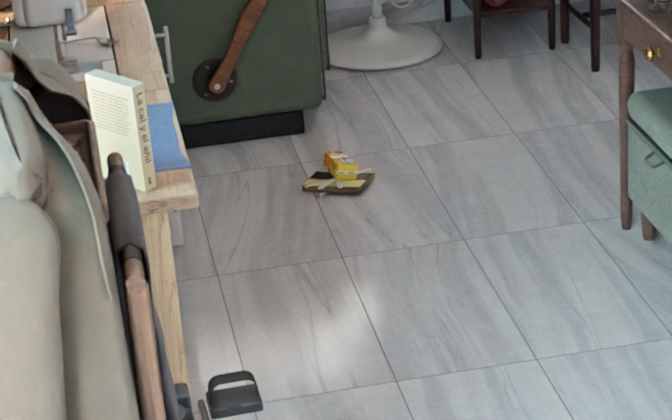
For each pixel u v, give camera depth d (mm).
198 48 4538
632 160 3871
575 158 4422
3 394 1941
